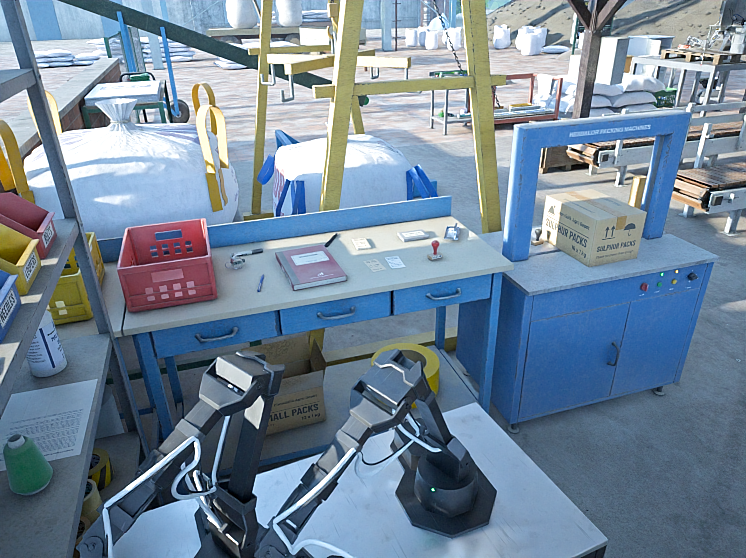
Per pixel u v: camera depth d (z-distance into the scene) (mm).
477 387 2942
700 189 4519
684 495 2280
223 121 2430
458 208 5466
